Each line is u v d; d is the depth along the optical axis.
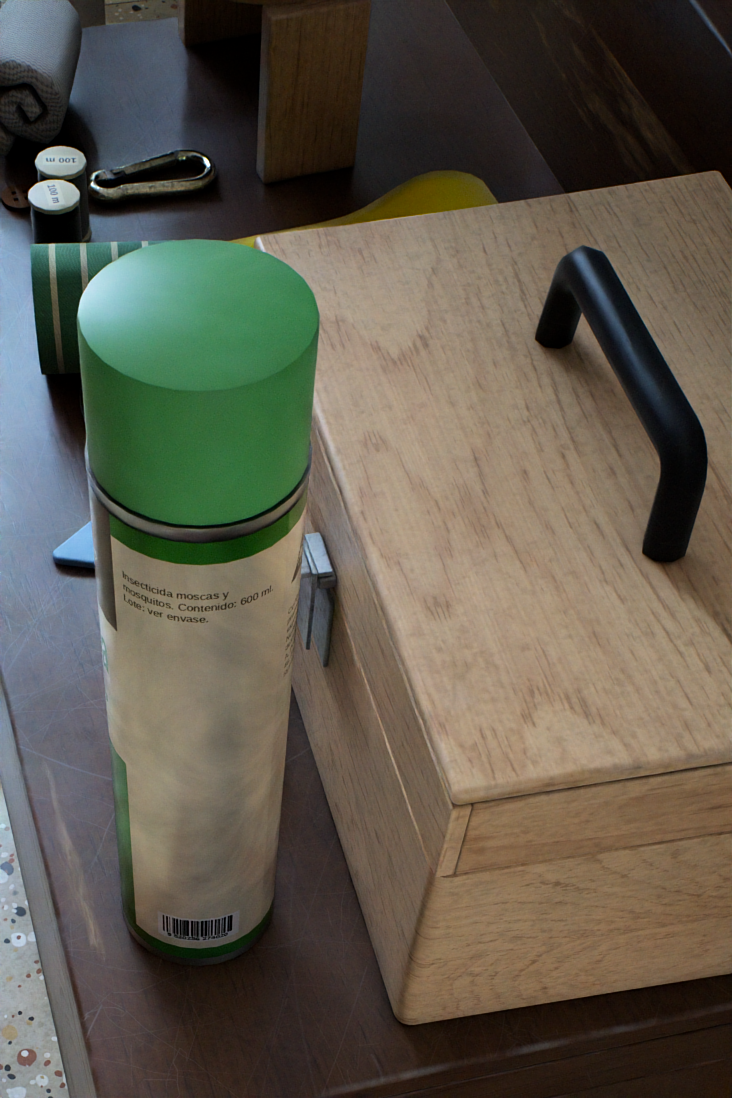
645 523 0.505
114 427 0.374
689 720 0.454
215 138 0.918
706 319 0.567
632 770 0.445
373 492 0.515
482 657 0.470
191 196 0.884
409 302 0.576
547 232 0.600
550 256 0.591
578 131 0.981
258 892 0.553
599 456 0.525
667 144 0.881
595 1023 0.564
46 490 0.740
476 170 0.898
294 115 0.863
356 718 0.547
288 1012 0.566
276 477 0.386
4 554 0.713
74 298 0.740
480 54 1.105
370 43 0.977
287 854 0.610
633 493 0.513
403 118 0.929
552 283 0.540
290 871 0.605
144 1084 0.548
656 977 0.565
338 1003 0.568
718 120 0.829
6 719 0.695
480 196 0.852
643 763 0.445
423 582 0.489
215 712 0.451
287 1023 0.563
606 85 0.938
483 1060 0.556
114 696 0.467
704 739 0.450
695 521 0.505
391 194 0.855
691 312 0.570
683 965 0.561
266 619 0.427
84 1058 0.587
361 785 0.556
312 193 0.886
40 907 0.786
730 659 0.469
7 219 0.870
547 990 0.557
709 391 0.544
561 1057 0.570
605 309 0.506
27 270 0.843
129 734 0.474
